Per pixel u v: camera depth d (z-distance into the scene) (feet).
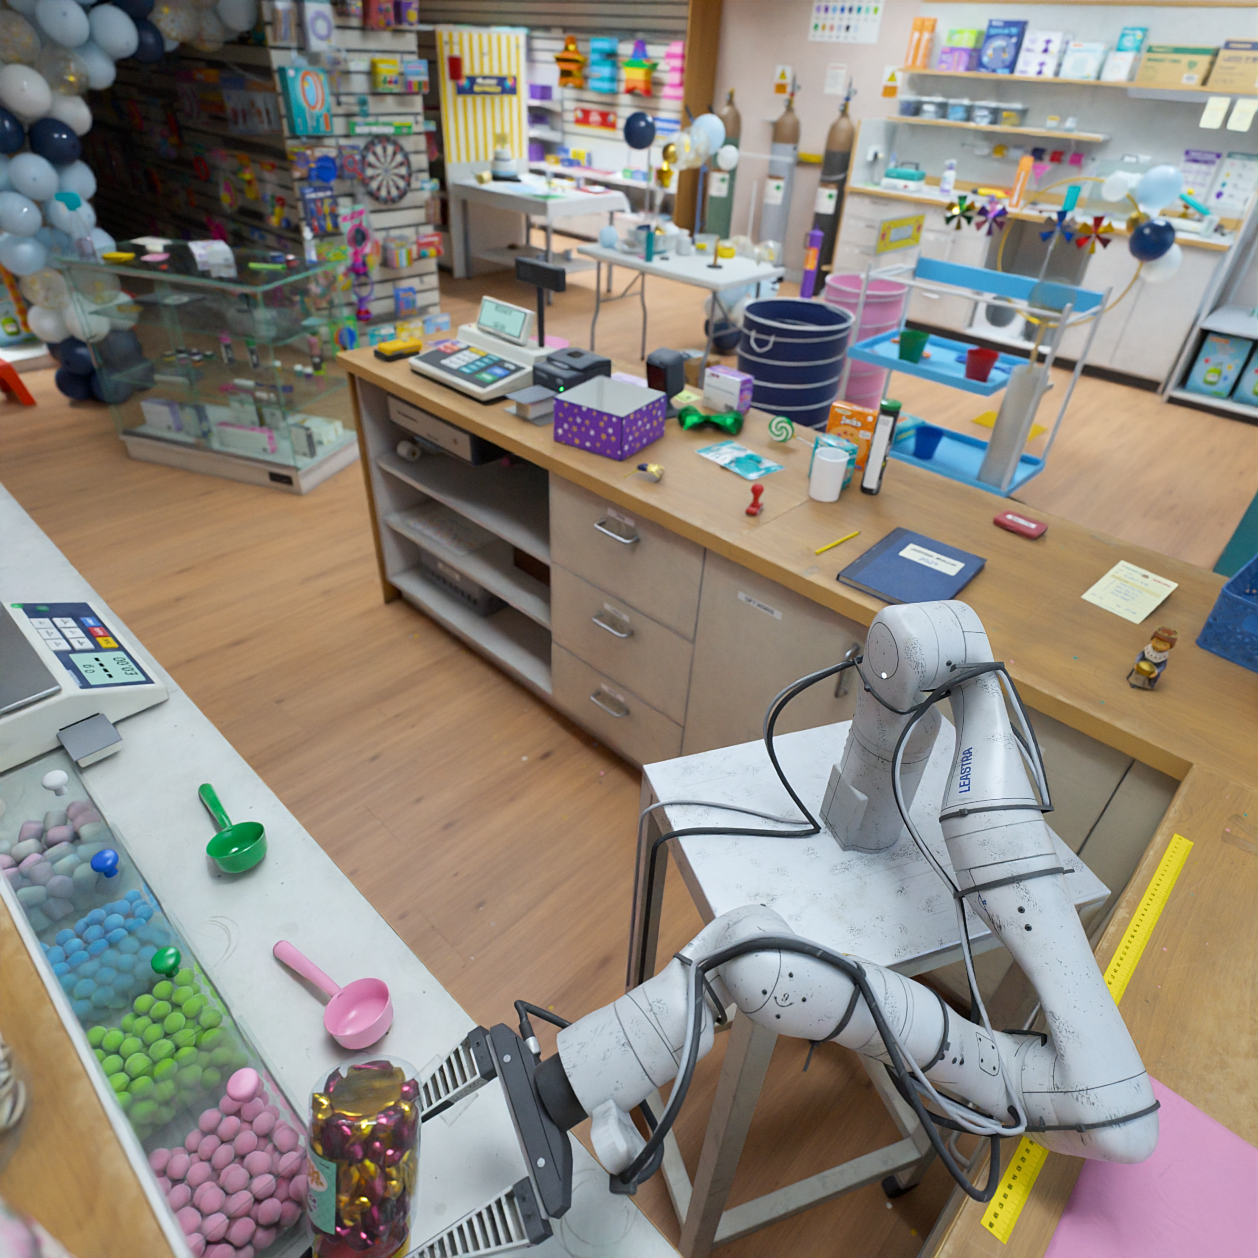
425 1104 2.121
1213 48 15.446
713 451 6.348
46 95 11.935
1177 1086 2.572
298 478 11.708
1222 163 16.469
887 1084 4.790
